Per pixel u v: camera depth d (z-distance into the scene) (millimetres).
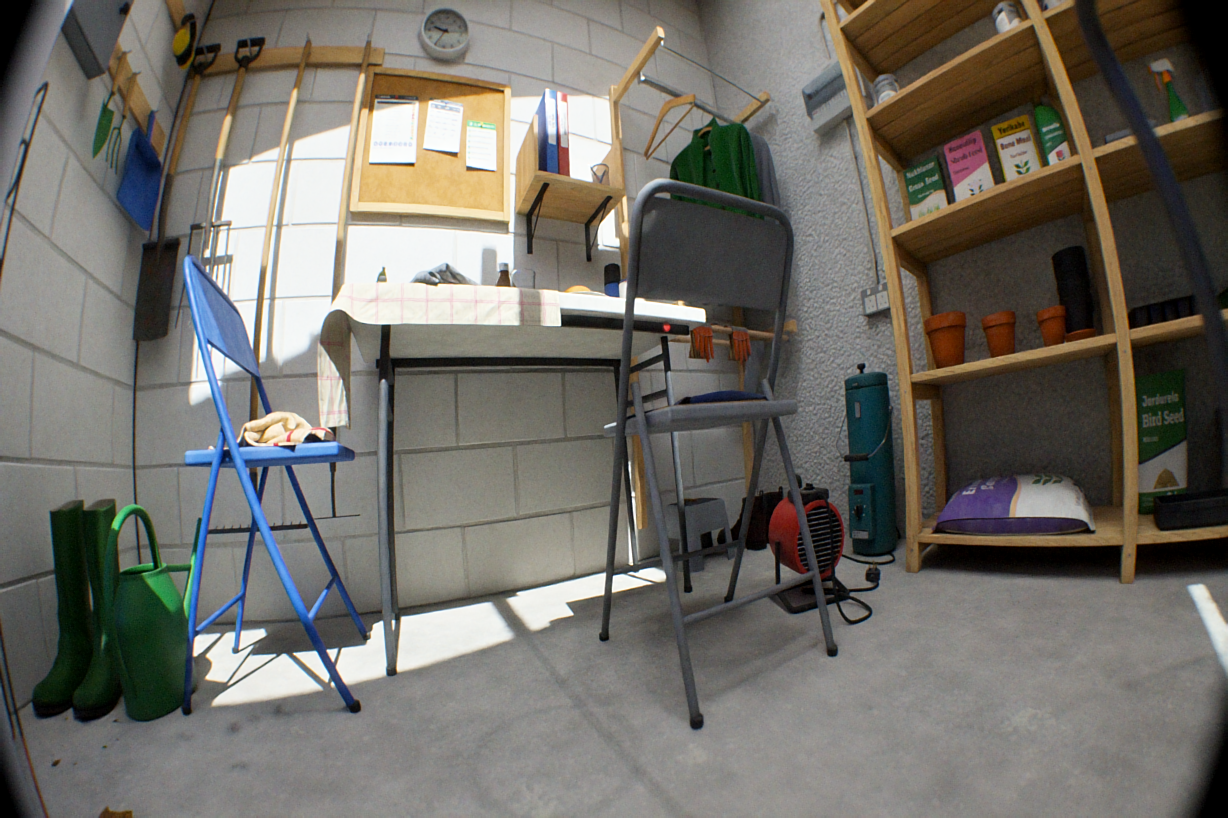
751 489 1077
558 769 576
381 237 1360
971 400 1171
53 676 253
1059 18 450
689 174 1941
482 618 1255
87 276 526
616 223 1867
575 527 1674
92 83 354
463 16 1494
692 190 767
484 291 979
